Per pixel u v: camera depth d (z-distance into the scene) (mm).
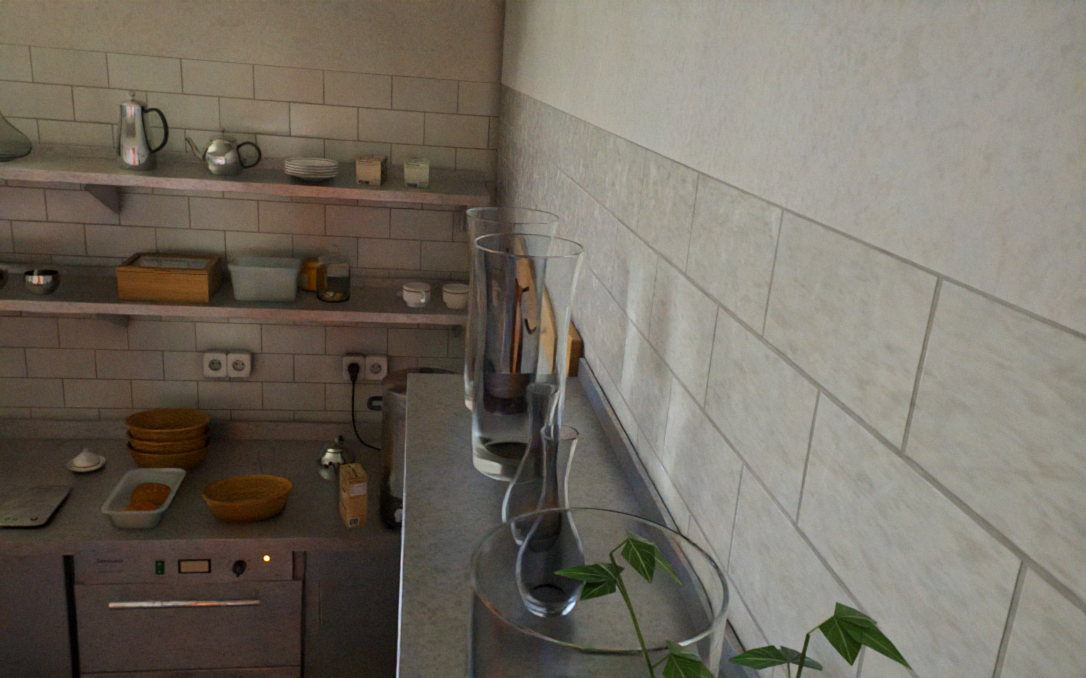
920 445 467
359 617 2555
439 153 2811
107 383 2915
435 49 2718
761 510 666
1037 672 382
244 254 2839
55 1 2568
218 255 2831
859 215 536
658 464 933
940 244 455
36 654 2503
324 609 2534
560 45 1653
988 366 416
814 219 594
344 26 2670
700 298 815
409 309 2690
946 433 446
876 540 507
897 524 487
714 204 786
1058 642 370
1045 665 377
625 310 1093
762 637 661
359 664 2602
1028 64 397
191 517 2514
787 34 649
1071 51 373
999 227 411
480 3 2694
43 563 2425
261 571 2514
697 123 842
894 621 488
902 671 480
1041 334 383
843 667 542
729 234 747
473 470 1012
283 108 2720
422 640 721
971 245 431
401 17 2680
